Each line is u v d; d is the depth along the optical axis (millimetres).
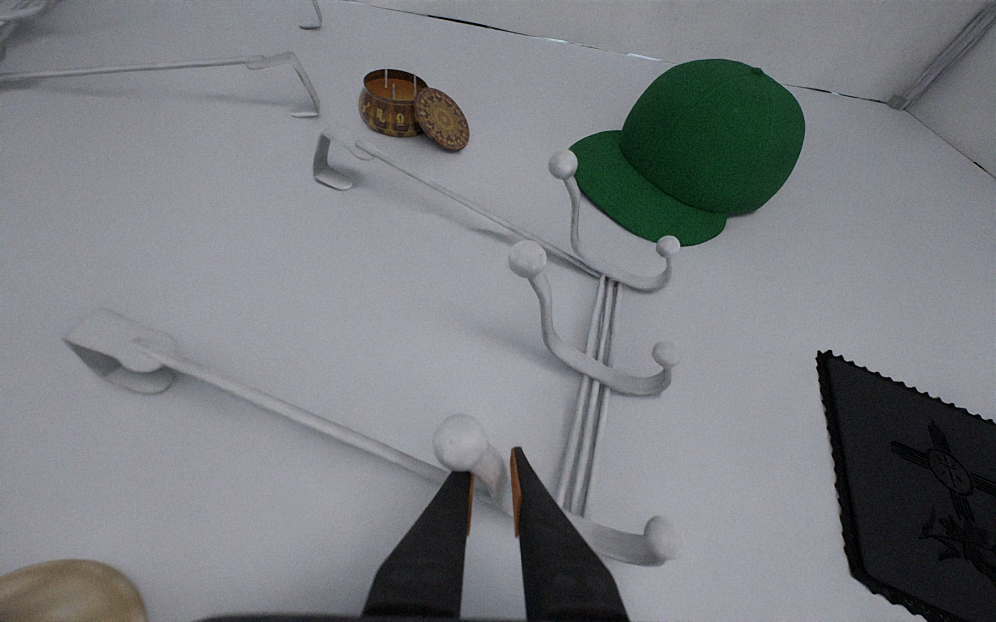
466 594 188
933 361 357
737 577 217
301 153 345
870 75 739
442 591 92
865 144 634
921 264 452
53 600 145
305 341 245
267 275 267
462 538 114
